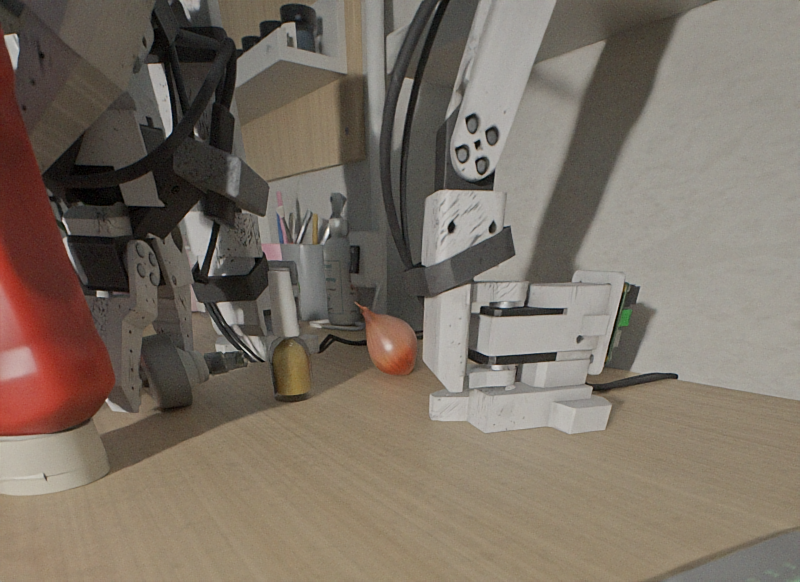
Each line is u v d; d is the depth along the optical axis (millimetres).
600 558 168
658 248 403
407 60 181
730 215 359
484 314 270
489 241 227
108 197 258
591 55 401
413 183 605
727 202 358
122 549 169
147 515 191
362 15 589
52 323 175
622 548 173
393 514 195
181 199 265
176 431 280
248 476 226
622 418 313
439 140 229
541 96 444
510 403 280
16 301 165
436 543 175
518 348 268
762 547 169
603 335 277
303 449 259
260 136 854
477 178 216
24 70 188
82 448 209
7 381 175
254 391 365
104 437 268
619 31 377
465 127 205
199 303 728
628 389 379
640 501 207
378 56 537
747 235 355
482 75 197
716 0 331
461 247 228
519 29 191
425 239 254
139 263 262
